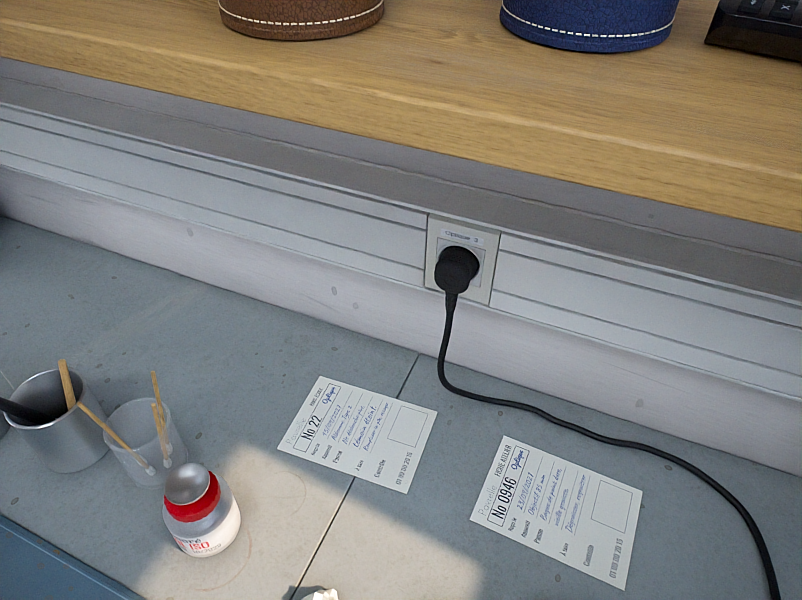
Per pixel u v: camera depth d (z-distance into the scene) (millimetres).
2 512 549
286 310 753
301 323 736
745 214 197
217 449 601
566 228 475
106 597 492
